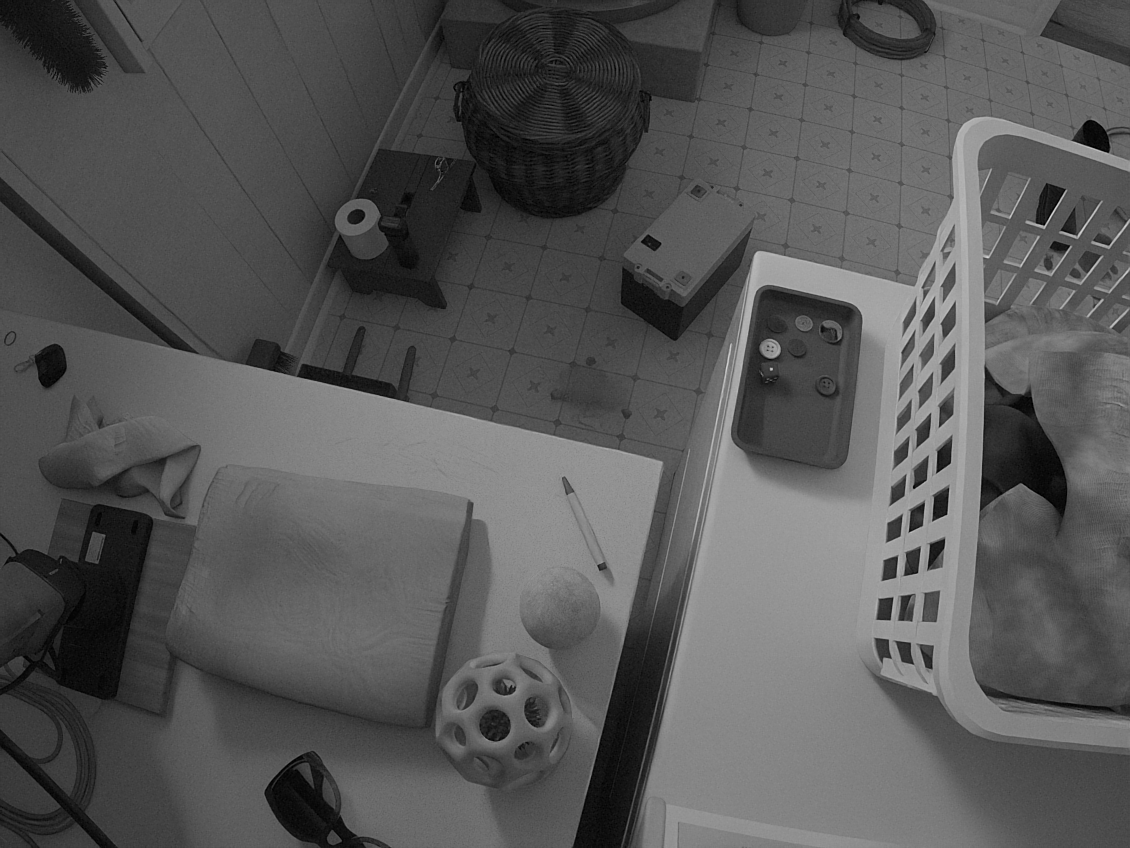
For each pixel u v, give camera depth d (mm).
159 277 1139
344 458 666
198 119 1123
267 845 551
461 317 1740
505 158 1578
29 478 674
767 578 612
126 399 698
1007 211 1788
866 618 559
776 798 551
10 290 823
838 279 706
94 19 809
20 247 822
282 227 1494
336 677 557
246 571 586
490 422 671
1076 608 427
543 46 1519
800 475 641
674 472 1590
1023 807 529
